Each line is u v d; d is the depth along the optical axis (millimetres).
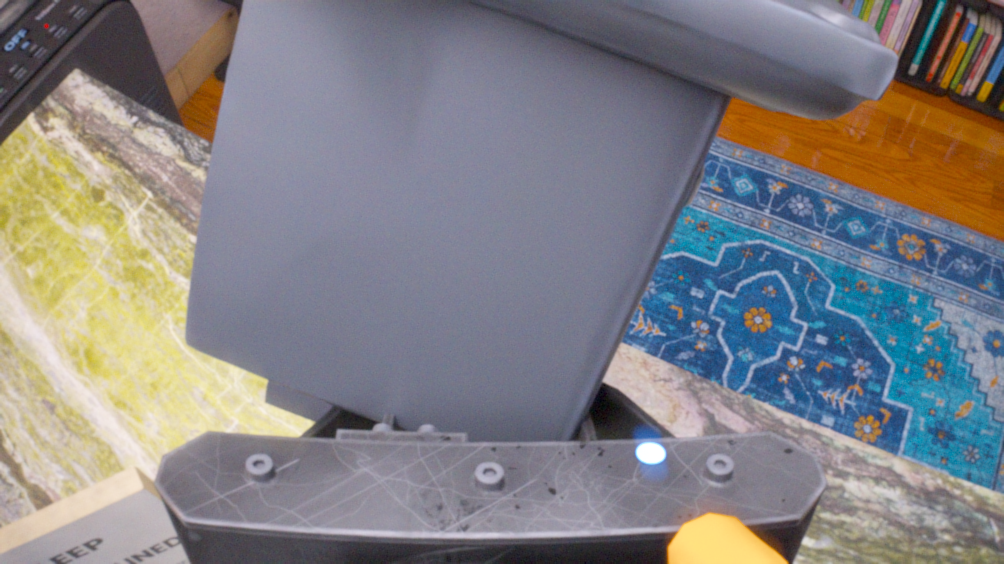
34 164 755
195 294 172
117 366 630
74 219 718
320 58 154
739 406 643
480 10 150
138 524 422
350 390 178
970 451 1469
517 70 153
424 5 150
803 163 1917
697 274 1715
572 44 151
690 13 127
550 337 171
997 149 1969
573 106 155
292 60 154
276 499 125
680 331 1632
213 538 134
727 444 143
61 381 615
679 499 132
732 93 142
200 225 167
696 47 131
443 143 158
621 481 135
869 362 1595
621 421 198
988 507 584
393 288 169
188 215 730
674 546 54
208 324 175
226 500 123
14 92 1116
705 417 637
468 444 141
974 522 576
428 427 148
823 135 1972
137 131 788
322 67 155
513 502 130
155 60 1390
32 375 614
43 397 603
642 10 127
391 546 137
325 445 137
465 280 167
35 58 1162
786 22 127
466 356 173
